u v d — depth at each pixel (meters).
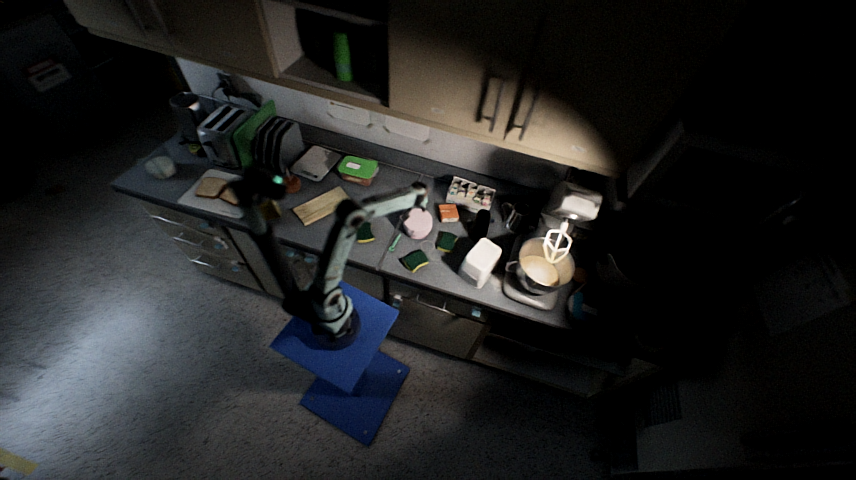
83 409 1.759
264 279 1.927
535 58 0.890
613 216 1.616
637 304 1.380
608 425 1.984
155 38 1.195
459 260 1.472
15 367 1.838
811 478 1.303
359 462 1.751
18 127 2.748
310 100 1.641
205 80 1.736
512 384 2.063
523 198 1.693
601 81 0.887
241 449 1.730
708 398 1.355
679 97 0.863
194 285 2.220
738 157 0.880
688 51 0.785
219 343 2.023
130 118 3.095
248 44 1.106
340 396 1.911
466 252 1.501
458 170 1.675
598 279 1.491
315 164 1.700
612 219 1.632
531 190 1.640
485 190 1.612
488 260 1.339
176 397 1.835
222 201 1.510
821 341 1.018
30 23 2.315
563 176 1.556
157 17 1.076
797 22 0.734
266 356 2.008
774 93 1.040
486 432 1.895
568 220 1.289
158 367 1.912
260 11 1.025
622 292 1.374
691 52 0.785
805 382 1.027
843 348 0.958
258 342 2.050
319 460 1.738
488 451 1.841
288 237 1.448
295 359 1.179
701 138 0.870
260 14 1.029
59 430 1.697
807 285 1.105
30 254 2.226
